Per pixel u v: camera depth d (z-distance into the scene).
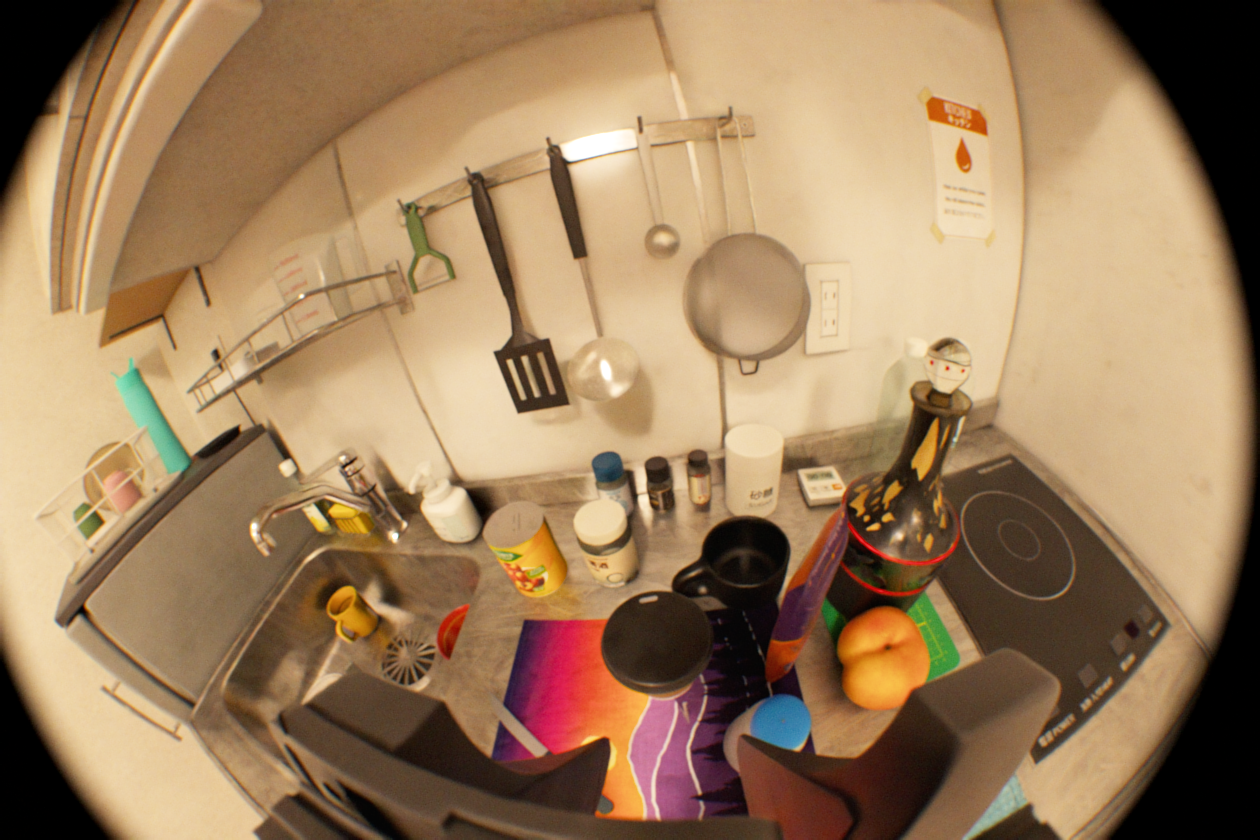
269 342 0.431
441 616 0.560
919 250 0.301
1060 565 0.160
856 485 0.267
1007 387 0.353
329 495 0.407
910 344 0.310
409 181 0.312
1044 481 0.256
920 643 0.162
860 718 0.175
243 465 0.441
